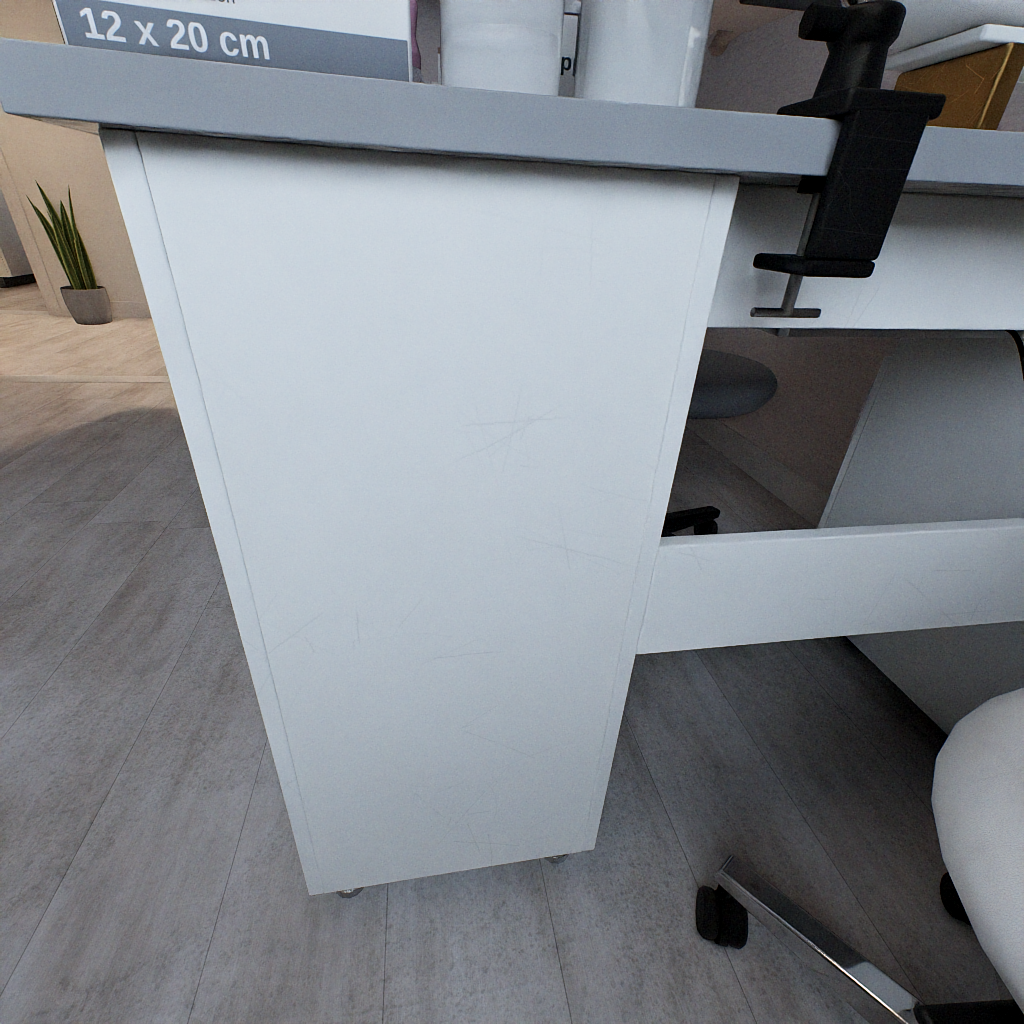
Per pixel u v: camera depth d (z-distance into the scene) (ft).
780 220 1.249
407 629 1.397
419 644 1.430
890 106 0.879
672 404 1.204
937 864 2.323
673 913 2.104
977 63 1.062
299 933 1.993
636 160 0.888
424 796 1.758
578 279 1.036
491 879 2.177
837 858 2.320
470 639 1.452
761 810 2.488
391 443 1.137
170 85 0.749
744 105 5.725
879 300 1.390
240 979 1.874
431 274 0.988
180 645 3.230
